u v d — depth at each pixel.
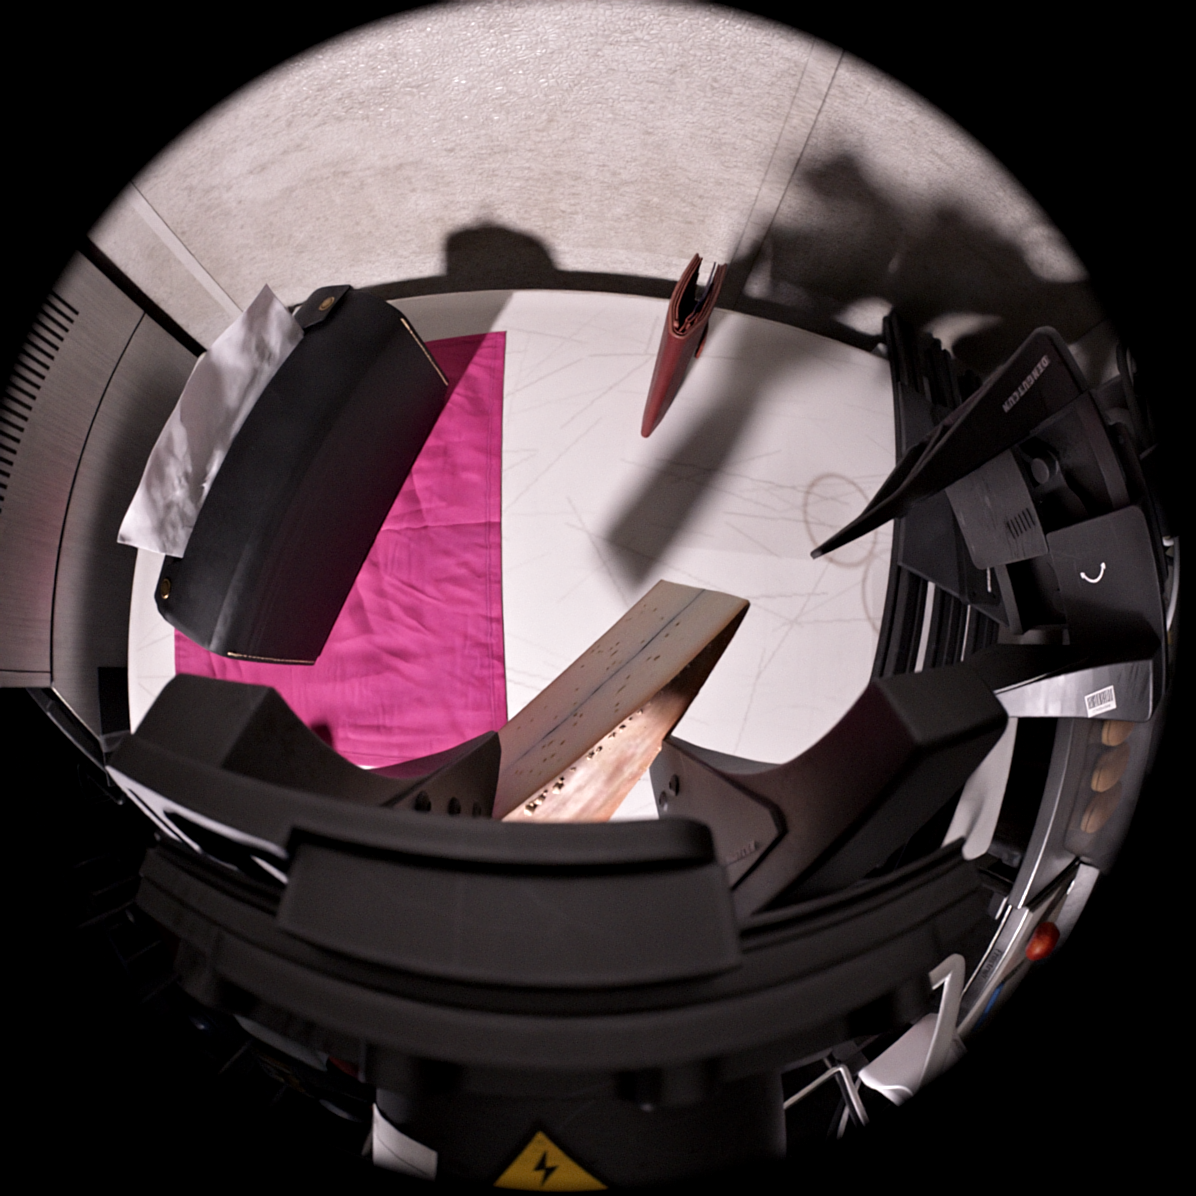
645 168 0.243
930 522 0.276
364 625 0.299
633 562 0.307
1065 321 0.157
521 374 0.325
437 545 0.307
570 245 0.361
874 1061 0.081
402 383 0.260
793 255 0.316
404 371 0.255
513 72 0.131
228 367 0.161
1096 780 0.204
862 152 0.145
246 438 0.194
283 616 0.240
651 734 0.118
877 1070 0.072
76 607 0.259
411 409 0.281
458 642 0.298
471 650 0.298
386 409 0.258
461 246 0.357
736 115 0.157
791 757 0.290
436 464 0.314
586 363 0.327
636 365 0.327
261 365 0.185
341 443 0.235
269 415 0.198
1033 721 0.689
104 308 0.179
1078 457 0.056
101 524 0.300
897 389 0.319
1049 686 0.065
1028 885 0.214
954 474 0.087
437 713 0.292
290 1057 0.658
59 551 0.222
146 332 0.284
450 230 0.330
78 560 0.260
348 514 0.267
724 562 0.307
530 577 0.305
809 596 0.305
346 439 0.237
